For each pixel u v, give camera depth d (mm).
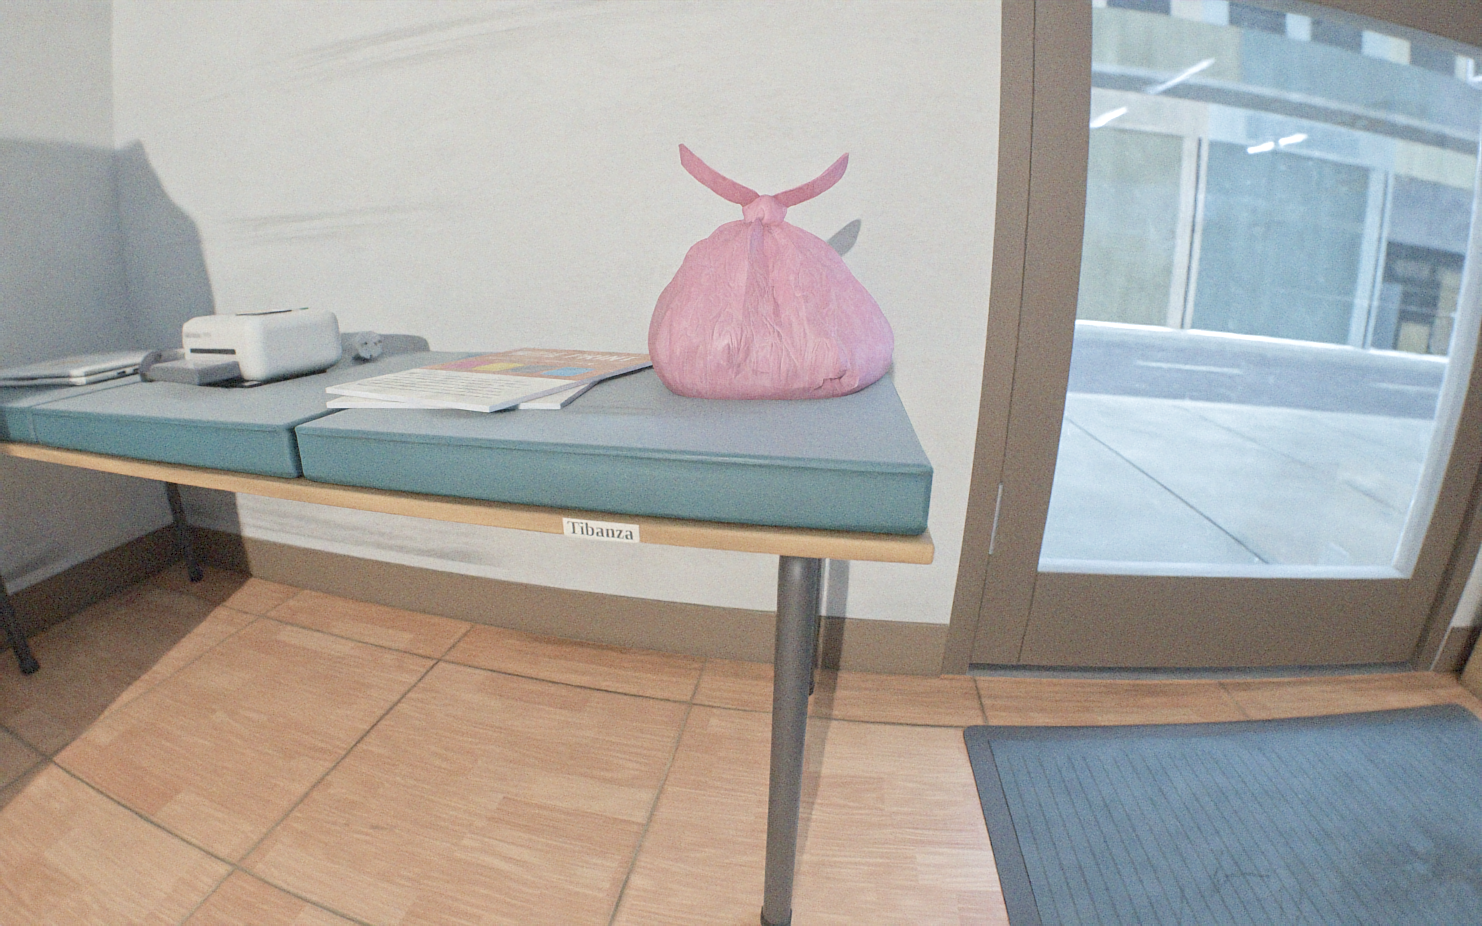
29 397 509
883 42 632
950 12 610
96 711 611
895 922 472
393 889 473
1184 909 440
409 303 813
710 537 351
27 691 610
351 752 638
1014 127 635
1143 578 769
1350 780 544
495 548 900
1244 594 749
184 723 629
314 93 747
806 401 483
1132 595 778
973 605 803
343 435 382
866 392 524
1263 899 431
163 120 798
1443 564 680
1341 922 386
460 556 917
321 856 492
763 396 482
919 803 611
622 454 351
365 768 617
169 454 422
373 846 516
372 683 769
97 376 586
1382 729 611
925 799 616
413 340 828
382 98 736
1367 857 442
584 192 734
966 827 575
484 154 738
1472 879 379
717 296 467
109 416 428
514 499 372
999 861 526
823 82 656
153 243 866
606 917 475
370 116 746
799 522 347
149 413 427
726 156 696
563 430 386
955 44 620
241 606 917
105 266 851
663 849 554
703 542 353
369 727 684
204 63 759
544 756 671
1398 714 633
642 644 894
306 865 478
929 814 595
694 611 863
